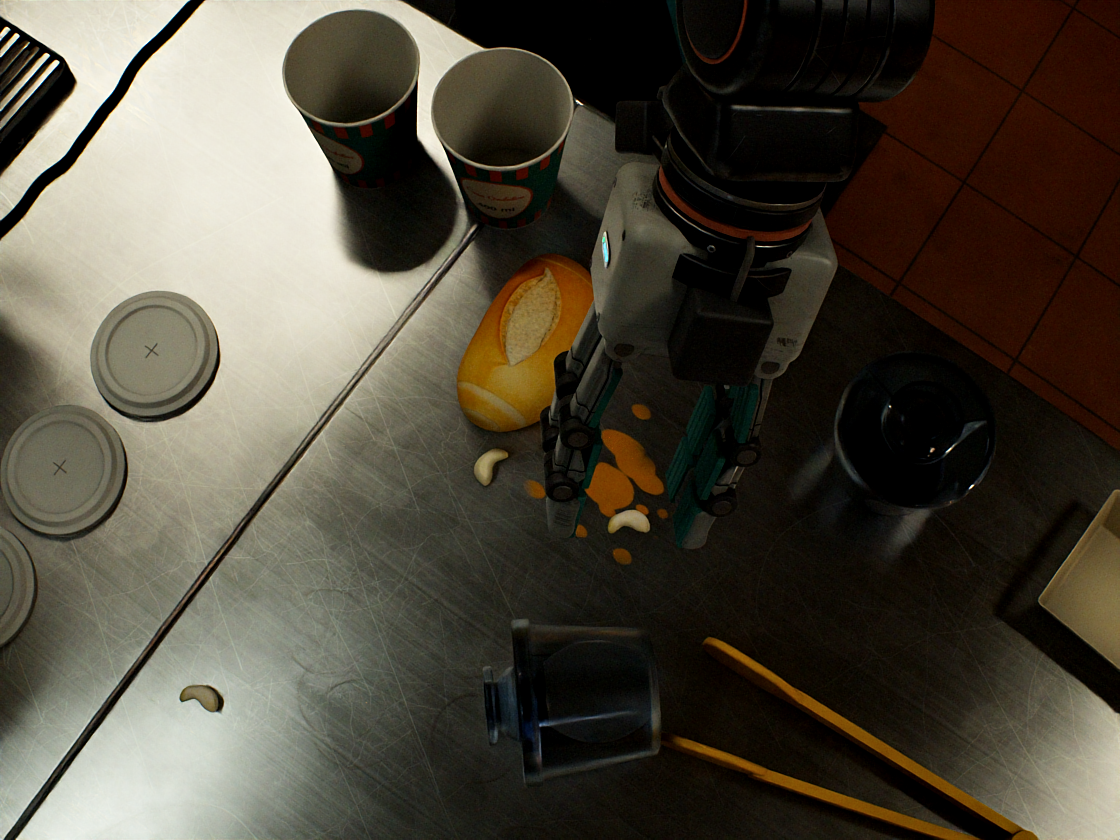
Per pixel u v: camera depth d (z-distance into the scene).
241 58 1.054
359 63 0.977
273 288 0.998
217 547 0.945
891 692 0.909
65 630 0.929
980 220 2.002
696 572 0.935
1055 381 1.929
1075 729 0.898
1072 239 1.992
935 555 0.935
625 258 0.539
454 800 0.894
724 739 0.903
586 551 0.940
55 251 1.010
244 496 0.955
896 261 1.984
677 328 0.551
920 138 2.041
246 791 0.897
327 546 0.944
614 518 0.937
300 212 1.015
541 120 0.971
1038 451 0.954
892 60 0.473
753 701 0.909
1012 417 0.962
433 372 0.978
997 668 0.912
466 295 0.994
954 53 2.084
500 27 1.701
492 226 1.005
